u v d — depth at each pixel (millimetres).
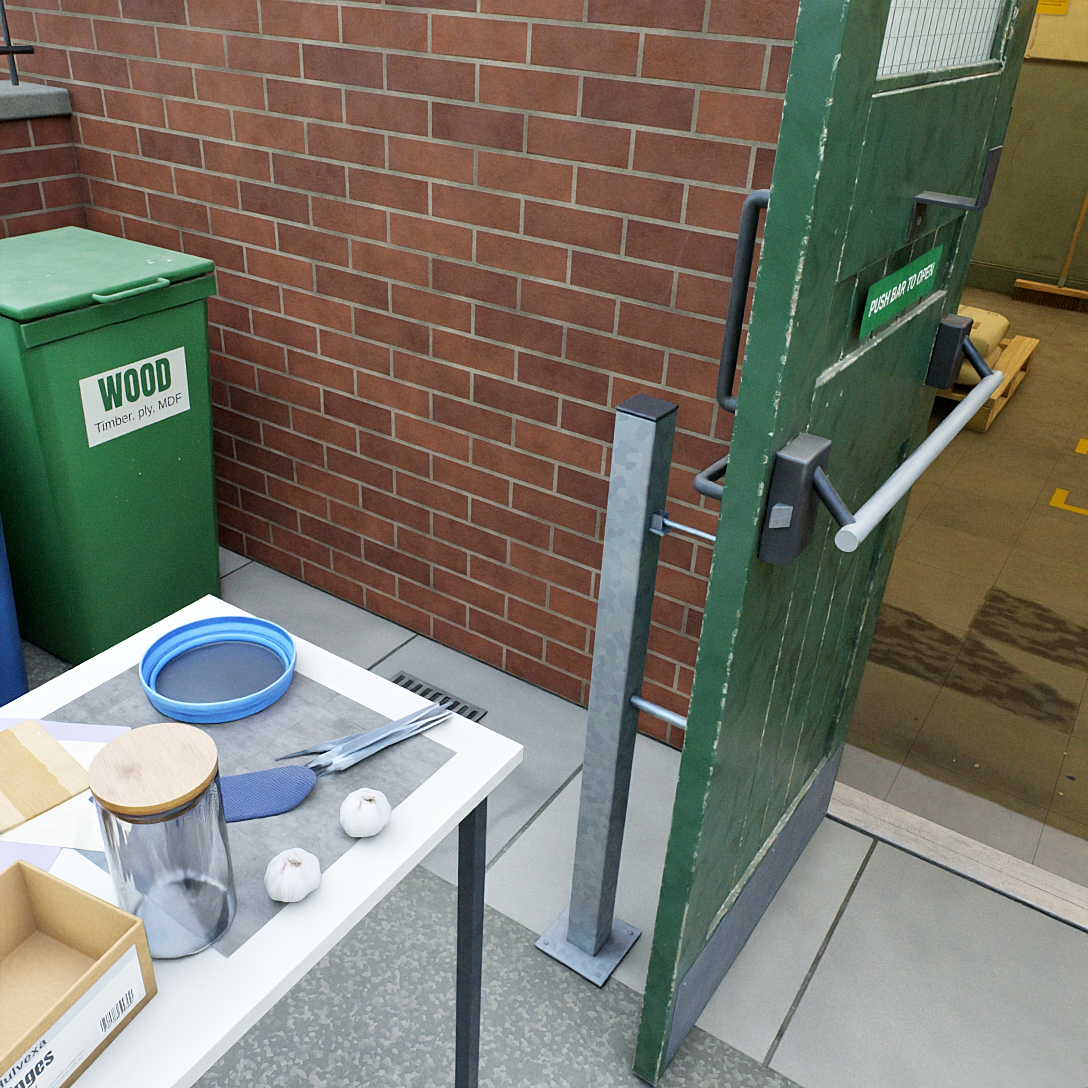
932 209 1254
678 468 1980
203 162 2364
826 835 2069
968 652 2662
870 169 1010
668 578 2099
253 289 2442
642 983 1744
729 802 1373
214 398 2691
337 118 2099
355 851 1002
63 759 1084
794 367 1012
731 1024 1685
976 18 1212
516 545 2299
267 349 2499
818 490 1069
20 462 2124
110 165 2550
